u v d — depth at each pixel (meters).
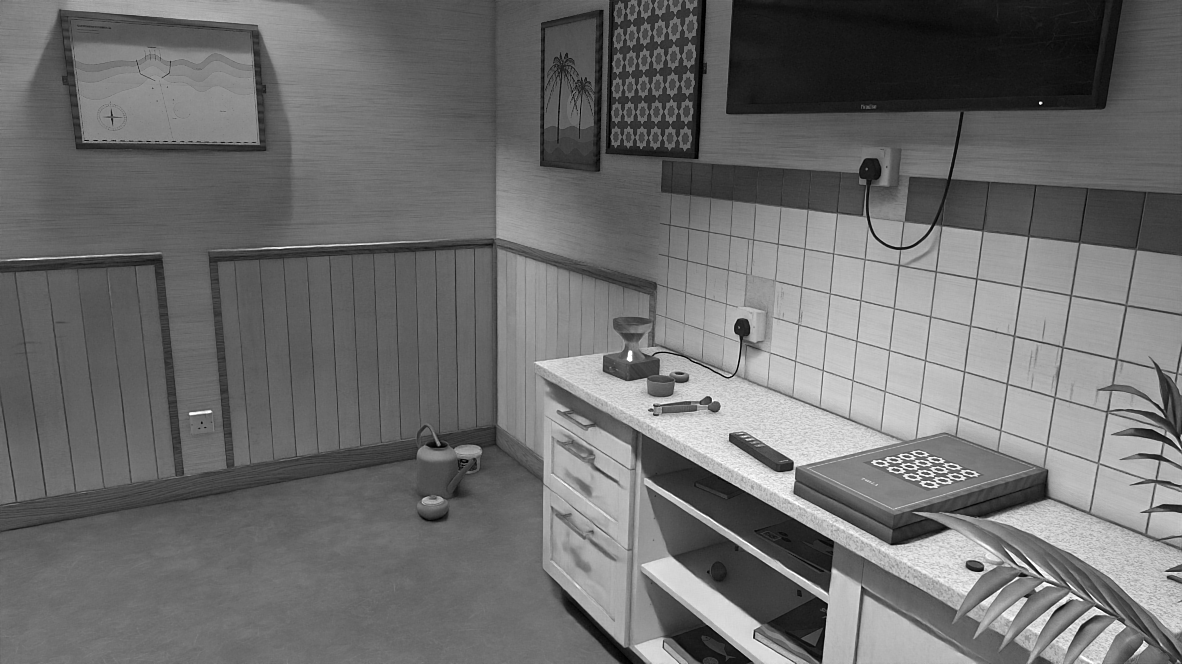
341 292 3.559
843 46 1.899
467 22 3.586
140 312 3.196
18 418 3.070
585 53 2.993
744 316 2.346
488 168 3.775
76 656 2.396
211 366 3.370
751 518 1.970
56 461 3.161
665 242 2.698
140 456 3.304
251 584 2.792
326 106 3.375
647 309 2.822
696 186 2.529
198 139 3.161
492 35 3.652
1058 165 1.576
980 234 1.726
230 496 3.453
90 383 3.163
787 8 2.037
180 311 3.269
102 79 2.970
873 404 2.017
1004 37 1.566
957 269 1.781
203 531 3.150
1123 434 1.002
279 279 3.422
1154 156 1.432
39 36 2.864
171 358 3.278
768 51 2.108
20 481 3.117
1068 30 1.463
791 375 2.254
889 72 1.797
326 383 3.611
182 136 3.132
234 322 3.371
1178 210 1.405
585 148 3.060
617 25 2.801
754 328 2.315
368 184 3.525
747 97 2.192
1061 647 1.169
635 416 2.085
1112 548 1.454
